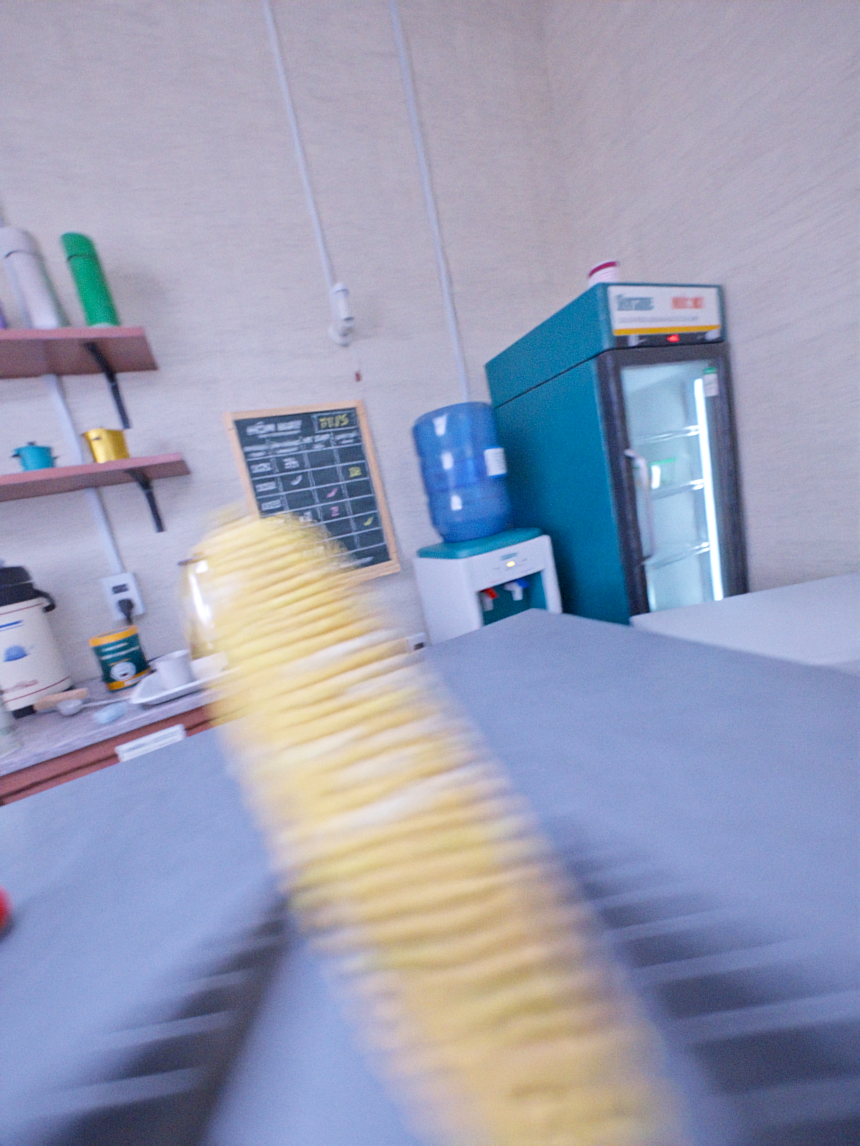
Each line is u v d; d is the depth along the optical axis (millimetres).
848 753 378
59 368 1042
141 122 1119
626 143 1470
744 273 1274
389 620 1519
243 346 1258
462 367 1558
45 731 803
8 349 915
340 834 85
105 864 445
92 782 628
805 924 256
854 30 974
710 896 284
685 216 1371
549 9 1584
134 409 1155
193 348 1204
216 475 1251
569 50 1559
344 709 96
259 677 105
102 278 1007
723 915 271
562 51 1582
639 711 508
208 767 598
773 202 1175
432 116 1458
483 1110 67
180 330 1188
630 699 538
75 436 1095
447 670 755
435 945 74
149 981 309
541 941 78
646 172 1438
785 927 257
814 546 1299
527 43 1597
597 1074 69
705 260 1354
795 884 280
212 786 548
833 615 767
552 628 850
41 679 952
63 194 1062
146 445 1172
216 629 117
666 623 894
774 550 1397
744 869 297
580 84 1556
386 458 1472
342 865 83
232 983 62
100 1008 298
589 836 351
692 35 1234
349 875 83
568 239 1742
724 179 1257
